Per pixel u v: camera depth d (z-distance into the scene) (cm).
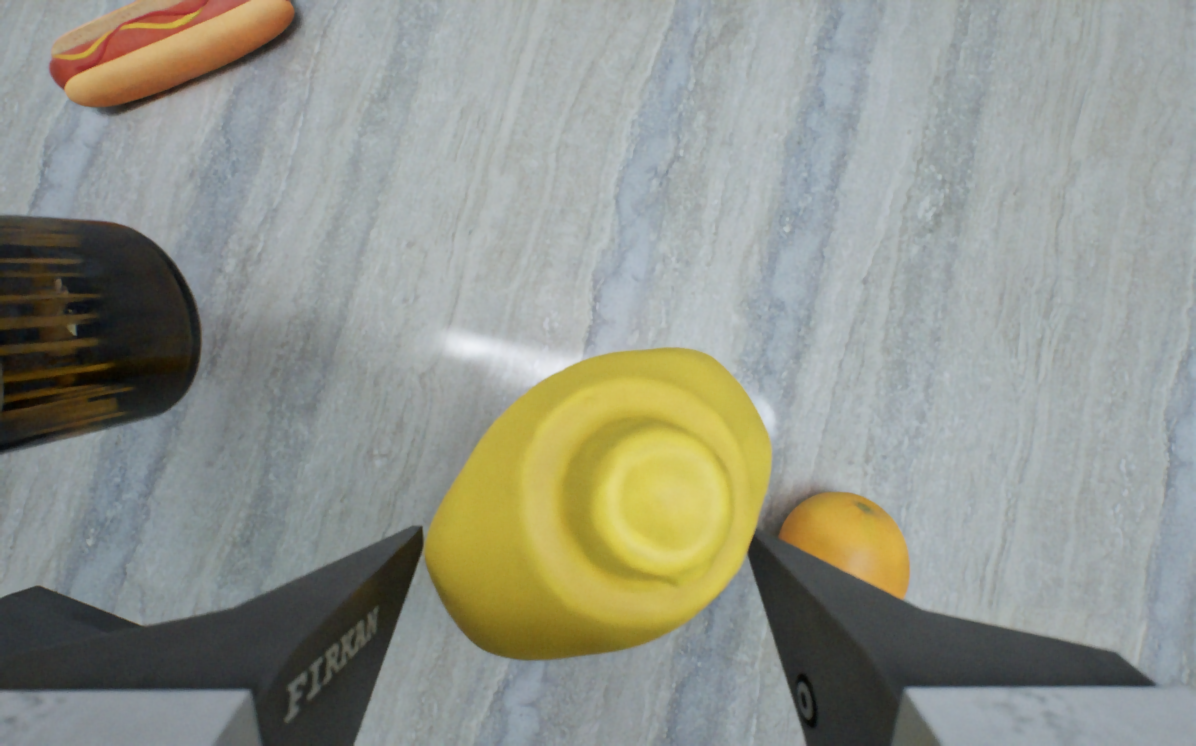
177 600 29.5
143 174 32.1
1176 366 31.2
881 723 6.8
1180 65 33.2
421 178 32.2
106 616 29.0
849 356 31.2
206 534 29.9
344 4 33.4
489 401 30.8
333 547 29.9
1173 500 30.4
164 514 30.0
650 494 6.3
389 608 10.3
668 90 32.9
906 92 33.0
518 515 7.8
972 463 30.6
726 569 7.9
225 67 32.9
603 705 29.1
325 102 32.7
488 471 9.9
